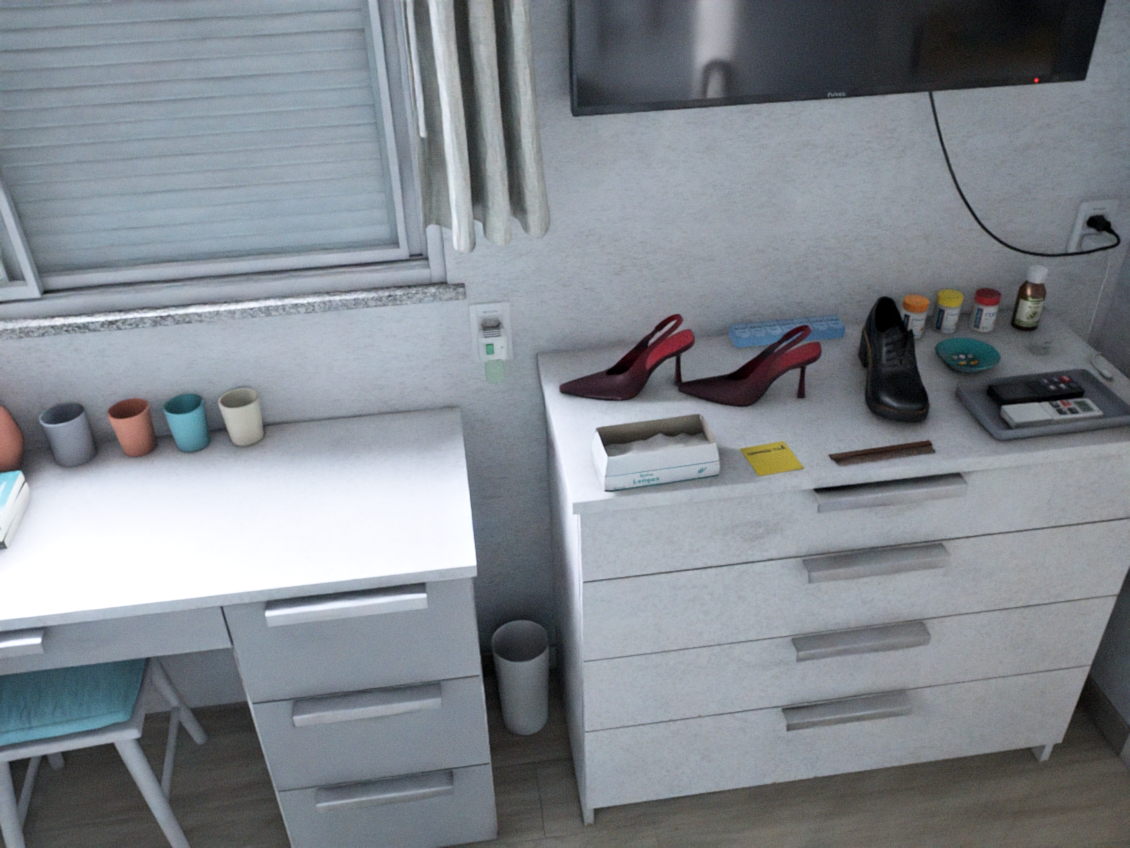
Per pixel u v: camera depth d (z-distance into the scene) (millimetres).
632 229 1775
